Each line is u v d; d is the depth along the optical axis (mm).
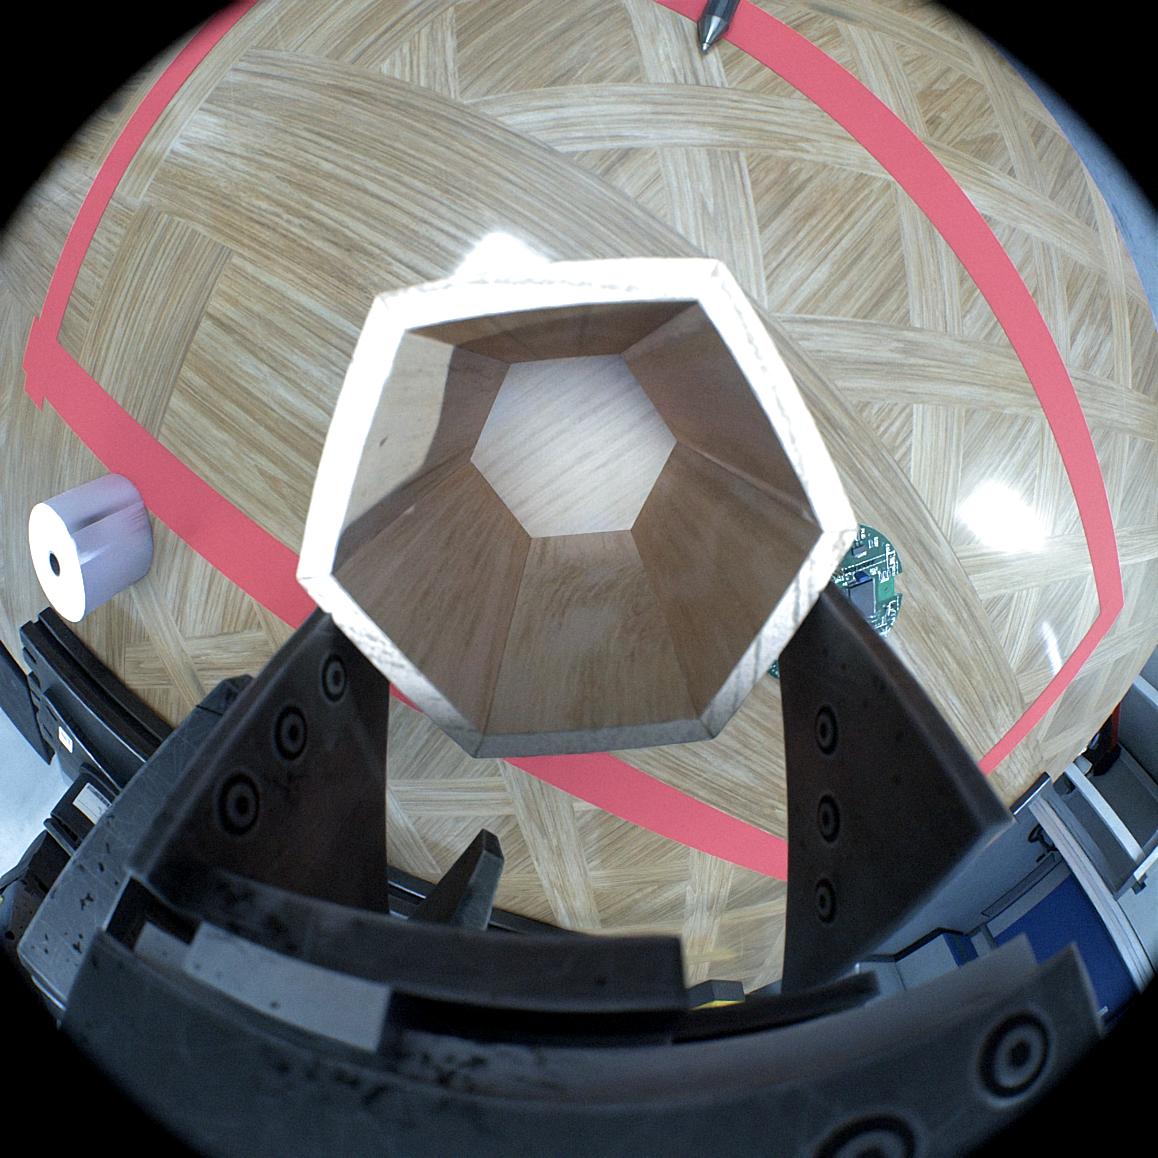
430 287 51
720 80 105
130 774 205
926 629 219
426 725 235
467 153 122
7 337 102
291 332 149
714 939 372
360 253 138
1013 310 140
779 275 146
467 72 102
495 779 253
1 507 157
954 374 159
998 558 201
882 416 170
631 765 250
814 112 108
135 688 228
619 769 251
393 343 54
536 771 250
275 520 184
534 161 126
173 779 66
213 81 72
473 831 275
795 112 110
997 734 267
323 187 122
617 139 122
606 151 124
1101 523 190
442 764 247
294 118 101
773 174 126
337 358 156
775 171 125
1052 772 315
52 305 108
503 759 245
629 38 95
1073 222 102
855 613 65
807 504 67
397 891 288
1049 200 101
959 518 191
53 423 143
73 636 206
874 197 126
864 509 189
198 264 127
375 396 57
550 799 261
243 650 214
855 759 57
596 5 84
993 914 2661
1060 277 124
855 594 196
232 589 198
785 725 85
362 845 72
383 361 55
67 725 178
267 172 112
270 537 187
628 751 245
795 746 80
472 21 86
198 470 170
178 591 197
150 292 127
